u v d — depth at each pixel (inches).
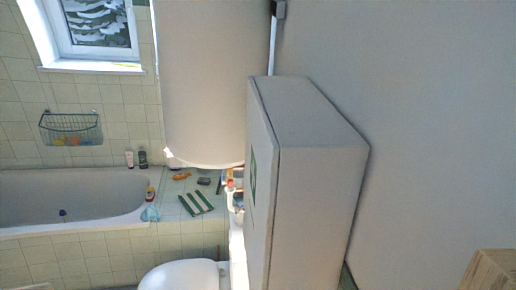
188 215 87.22
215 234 89.52
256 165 26.52
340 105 25.63
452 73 13.77
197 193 94.56
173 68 44.26
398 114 17.69
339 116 24.21
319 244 23.53
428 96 15.26
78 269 87.66
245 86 45.99
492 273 10.07
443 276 14.60
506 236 11.60
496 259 10.20
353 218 23.66
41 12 90.84
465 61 13.10
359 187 21.53
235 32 41.70
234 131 48.37
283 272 24.35
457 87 13.50
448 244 14.21
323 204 21.77
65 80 91.49
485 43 12.26
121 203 108.46
